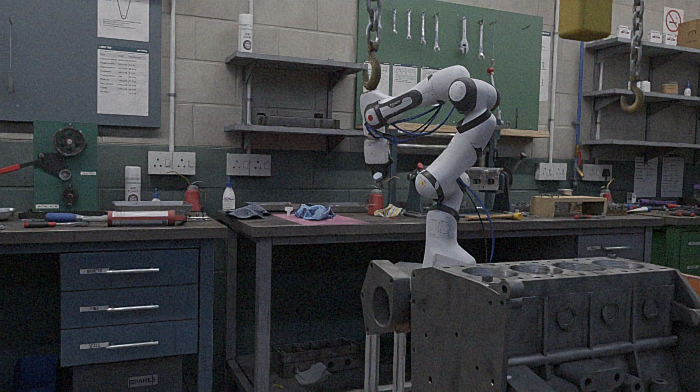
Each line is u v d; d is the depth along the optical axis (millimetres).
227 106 2831
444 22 3242
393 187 2928
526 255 3223
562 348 794
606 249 2903
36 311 2557
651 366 855
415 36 3176
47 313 2574
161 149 2720
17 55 2438
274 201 2955
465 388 767
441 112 3271
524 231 2752
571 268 915
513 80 3453
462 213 2855
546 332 770
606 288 820
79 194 2485
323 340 2828
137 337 2086
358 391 2489
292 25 2931
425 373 860
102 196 2633
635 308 835
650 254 3089
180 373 2376
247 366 2751
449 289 802
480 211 3005
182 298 2140
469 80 1952
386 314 984
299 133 2788
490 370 718
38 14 2458
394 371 2383
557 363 780
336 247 3104
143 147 2688
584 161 3752
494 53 3387
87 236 1964
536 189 3613
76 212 2388
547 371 766
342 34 3042
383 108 2190
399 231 2436
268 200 2939
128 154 2665
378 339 2055
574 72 3673
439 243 2080
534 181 3602
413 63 3181
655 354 865
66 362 1999
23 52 2446
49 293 2573
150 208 2405
